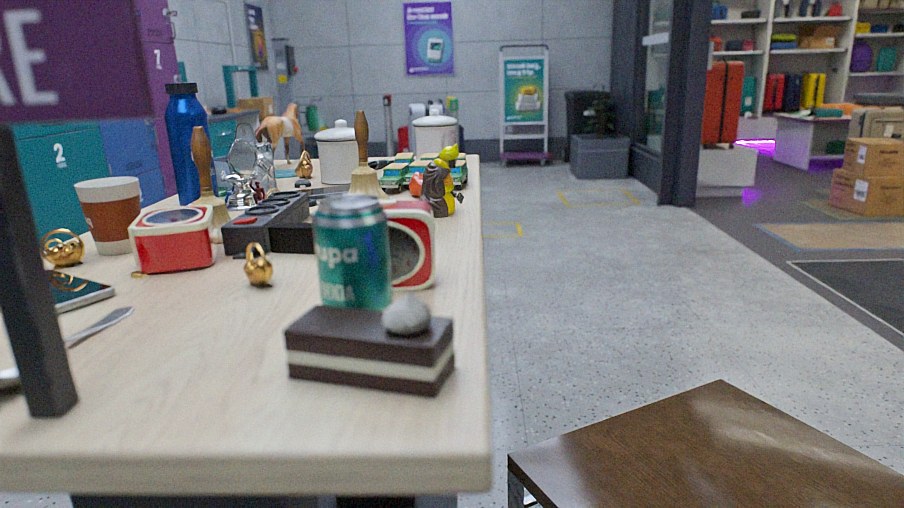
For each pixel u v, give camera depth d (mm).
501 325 2799
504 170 7030
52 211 2564
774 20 7656
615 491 1047
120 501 576
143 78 341
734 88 5035
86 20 329
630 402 2125
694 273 3401
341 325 440
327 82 7454
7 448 373
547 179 6382
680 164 4849
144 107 343
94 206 751
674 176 4983
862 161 4489
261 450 365
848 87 8271
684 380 2259
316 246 512
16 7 328
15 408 418
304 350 435
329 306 477
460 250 754
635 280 3322
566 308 2970
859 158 4536
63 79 339
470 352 481
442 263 705
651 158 5654
